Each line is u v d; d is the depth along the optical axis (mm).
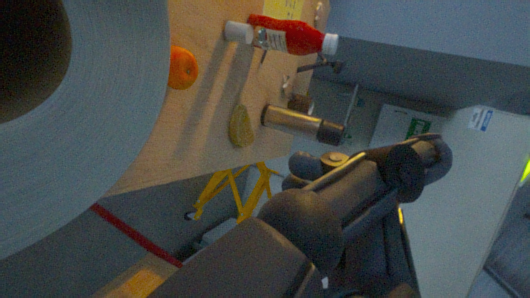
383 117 2239
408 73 1580
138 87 84
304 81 1155
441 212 2264
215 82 511
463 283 2241
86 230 1163
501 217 2117
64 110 65
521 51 1057
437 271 2304
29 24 66
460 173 2197
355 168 58
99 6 66
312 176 98
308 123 736
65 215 75
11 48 70
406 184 56
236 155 711
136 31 78
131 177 383
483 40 1098
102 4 67
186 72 364
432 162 64
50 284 1080
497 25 1078
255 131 788
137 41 79
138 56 81
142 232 1523
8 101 62
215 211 2385
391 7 1209
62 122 66
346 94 2379
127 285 502
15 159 59
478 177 2155
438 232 2282
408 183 56
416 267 2361
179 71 350
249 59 613
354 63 1691
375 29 1239
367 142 2438
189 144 493
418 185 59
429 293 2338
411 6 1181
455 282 2261
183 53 353
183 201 1832
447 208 2247
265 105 789
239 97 624
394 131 2216
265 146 922
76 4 61
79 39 64
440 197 2260
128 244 1444
